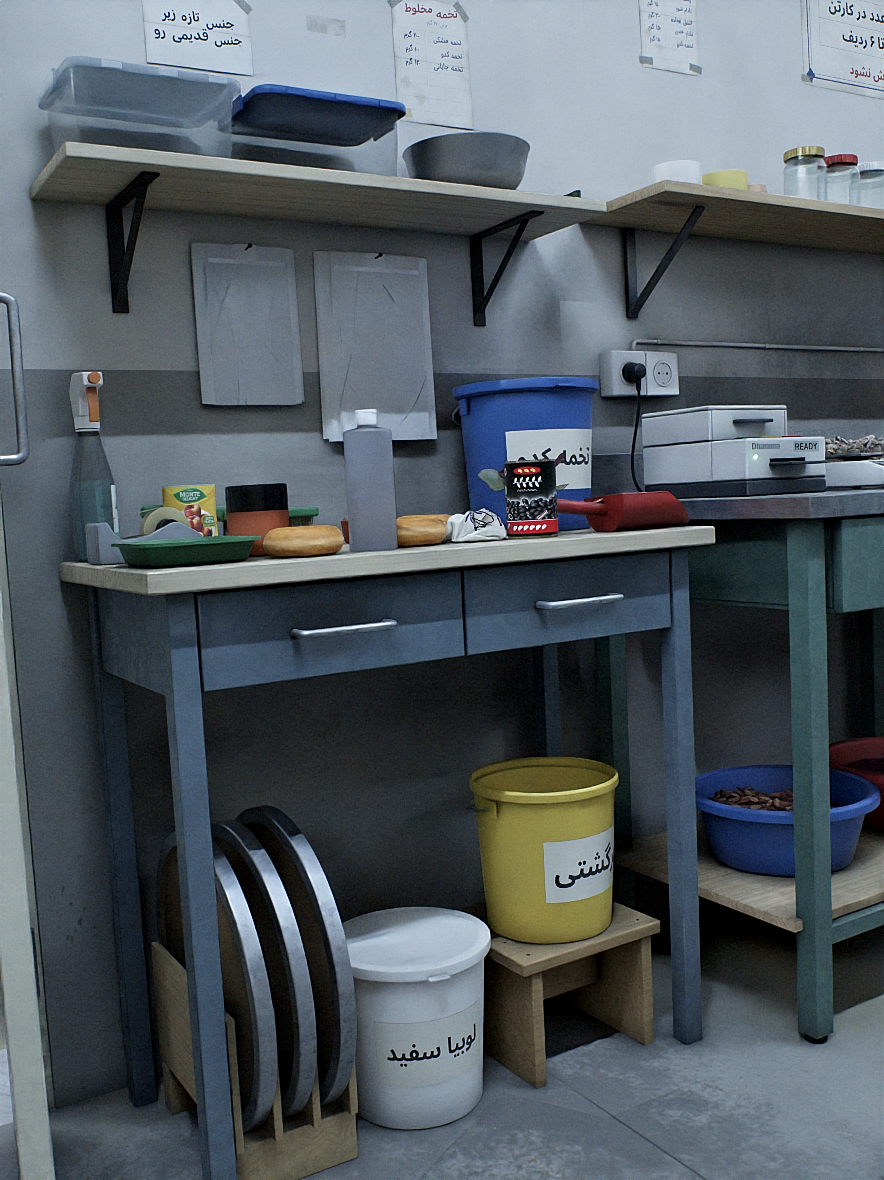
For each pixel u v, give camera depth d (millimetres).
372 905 1946
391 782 1954
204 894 1352
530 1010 1666
